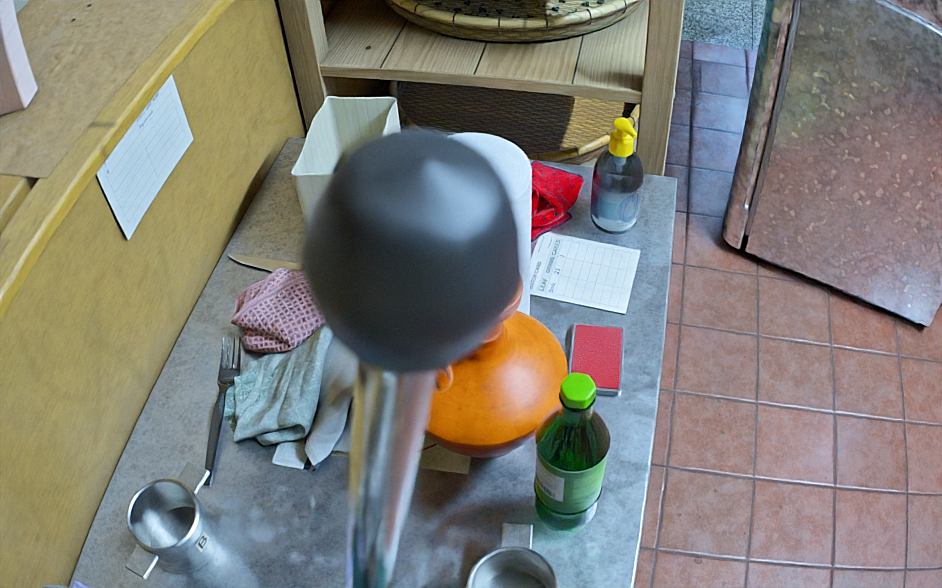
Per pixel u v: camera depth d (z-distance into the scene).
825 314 1.945
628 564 0.750
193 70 0.897
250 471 0.837
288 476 0.832
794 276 2.032
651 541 1.601
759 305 1.977
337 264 0.128
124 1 0.503
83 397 0.775
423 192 0.124
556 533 0.776
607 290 0.966
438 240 0.123
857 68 1.488
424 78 1.126
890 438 1.699
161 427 0.877
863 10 1.378
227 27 0.954
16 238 0.350
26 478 0.678
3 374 0.636
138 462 0.848
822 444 1.710
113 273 0.807
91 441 0.795
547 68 1.104
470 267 0.127
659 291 0.965
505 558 0.719
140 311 0.871
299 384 0.849
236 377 0.904
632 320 0.939
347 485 0.823
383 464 0.194
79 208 0.729
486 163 0.133
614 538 0.769
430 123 1.442
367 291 0.127
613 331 0.916
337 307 0.132
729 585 1.521
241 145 1.056
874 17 1.373
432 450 0.844
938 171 1.529
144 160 0.827
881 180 1.648
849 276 1.899
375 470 0.198
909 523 1.551
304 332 0.903
